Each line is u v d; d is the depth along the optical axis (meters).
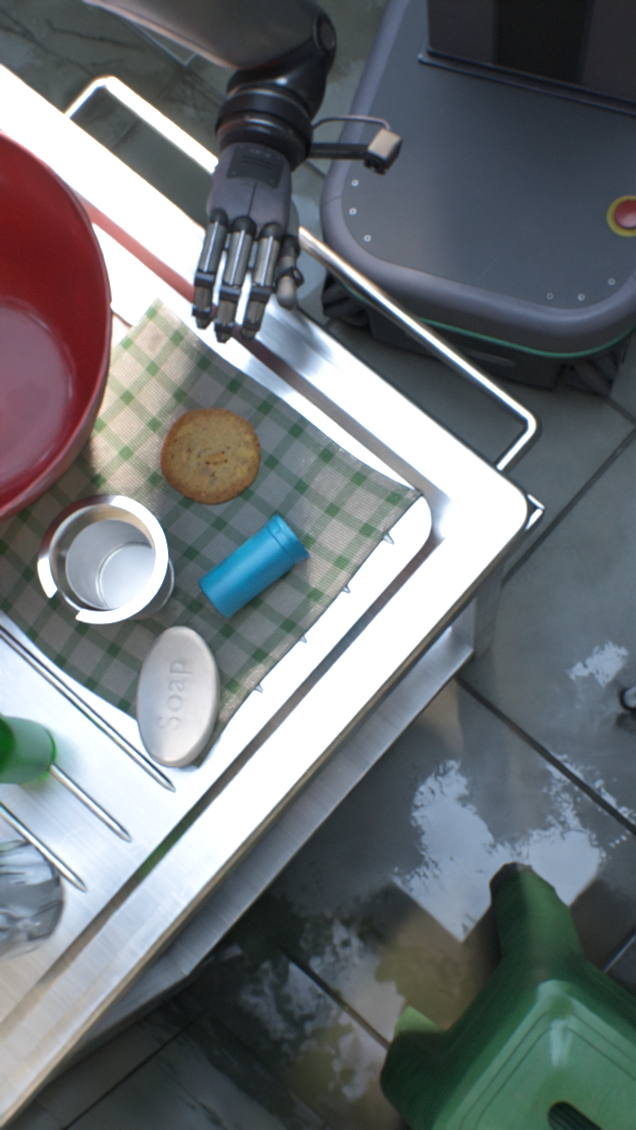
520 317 1.528
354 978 1.685
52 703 0.941
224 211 0.861
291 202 0.889
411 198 1.557
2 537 0.959
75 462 0.960
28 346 0.971
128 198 0.980
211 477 0.938
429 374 1.781
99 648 0.939
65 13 1.919
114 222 0.979
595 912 1.661
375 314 1.658
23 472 0.957
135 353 0.966
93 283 0.888
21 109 1.000
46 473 0.800
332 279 1.723
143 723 0.898
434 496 0.925
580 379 1.687
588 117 1.546
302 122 0.897
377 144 0.947
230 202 0.860
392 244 1.553
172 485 0.945
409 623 0.912
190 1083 1.425
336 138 1.844
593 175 1.535
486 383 0.991
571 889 1.669
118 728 0.933
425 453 0.927
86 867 0.922
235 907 1.517
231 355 0.960
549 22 1.429
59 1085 1.174
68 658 0.940
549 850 1.678
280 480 0.940
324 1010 1.684
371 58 1.594
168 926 0.902
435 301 1.551
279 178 0.882
